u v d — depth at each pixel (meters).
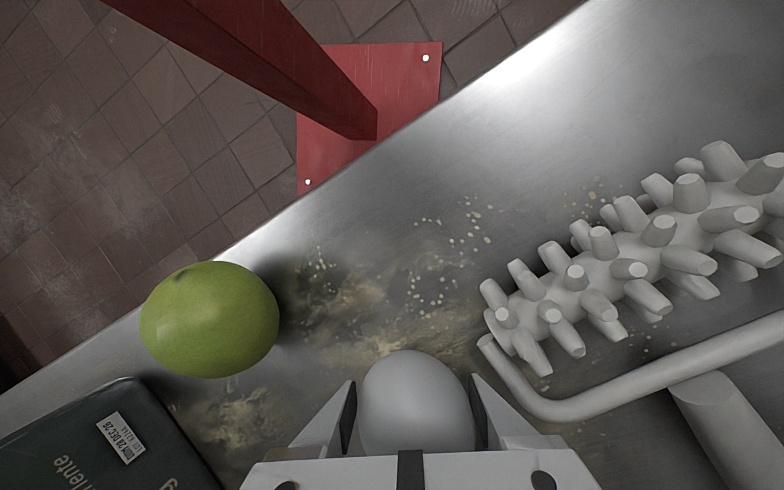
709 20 0.135
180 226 1.235
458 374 0.188
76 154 1.265
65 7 1.150
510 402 0.185
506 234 0.167
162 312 0.143
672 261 0.114
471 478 0.081
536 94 0.152
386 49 0.945
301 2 0.985
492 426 0.120
